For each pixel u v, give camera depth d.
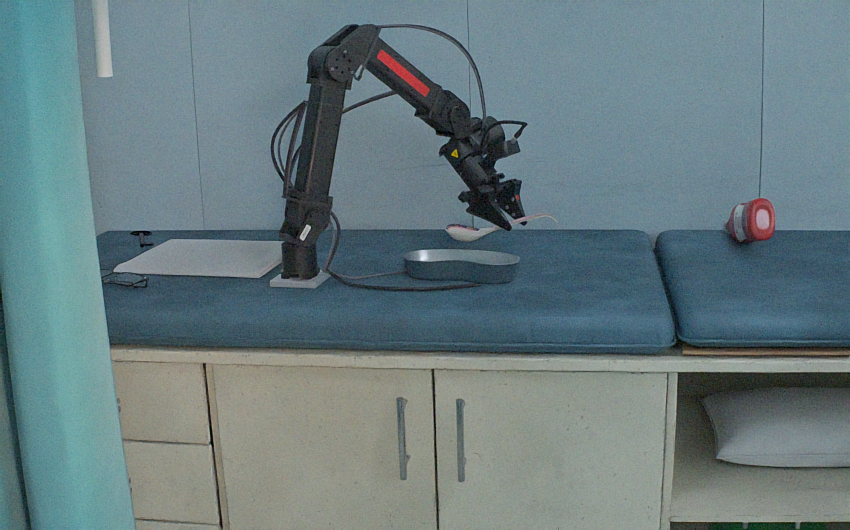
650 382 1.595
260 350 1.684
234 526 1.772
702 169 2.108
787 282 1.690
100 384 1.023
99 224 2.342
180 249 2.043
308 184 1.751
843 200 2.077
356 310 1.641
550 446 1.646
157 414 1.740
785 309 1.548
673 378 1.605
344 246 2.058
